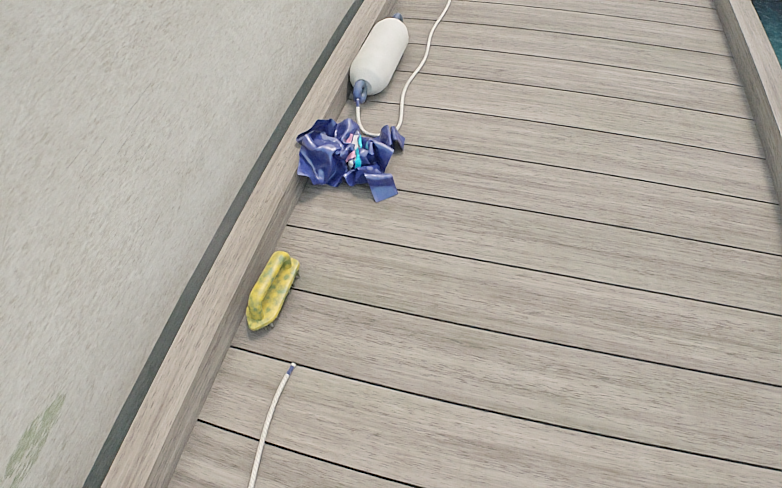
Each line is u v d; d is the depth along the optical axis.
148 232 0.865
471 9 1.467
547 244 0.931
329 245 0.978
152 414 0.731
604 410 0.737
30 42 0.560
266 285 0.841
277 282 0.896
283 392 0.808
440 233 0.970
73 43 0.624
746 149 1.031
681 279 0.857
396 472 0.716
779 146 0.959
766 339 0.770
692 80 1.188
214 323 0.818
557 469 0.694
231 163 1.104
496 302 0.870
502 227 0.965
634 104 1.148
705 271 0.861
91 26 0.647
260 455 0.743
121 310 0.826
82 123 0.671
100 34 0.666
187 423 0.762
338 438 0.755
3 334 0.598
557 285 0.877
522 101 1.184
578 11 1.421
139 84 0.768
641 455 0.690
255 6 1.061
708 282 0.847
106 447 0.846
